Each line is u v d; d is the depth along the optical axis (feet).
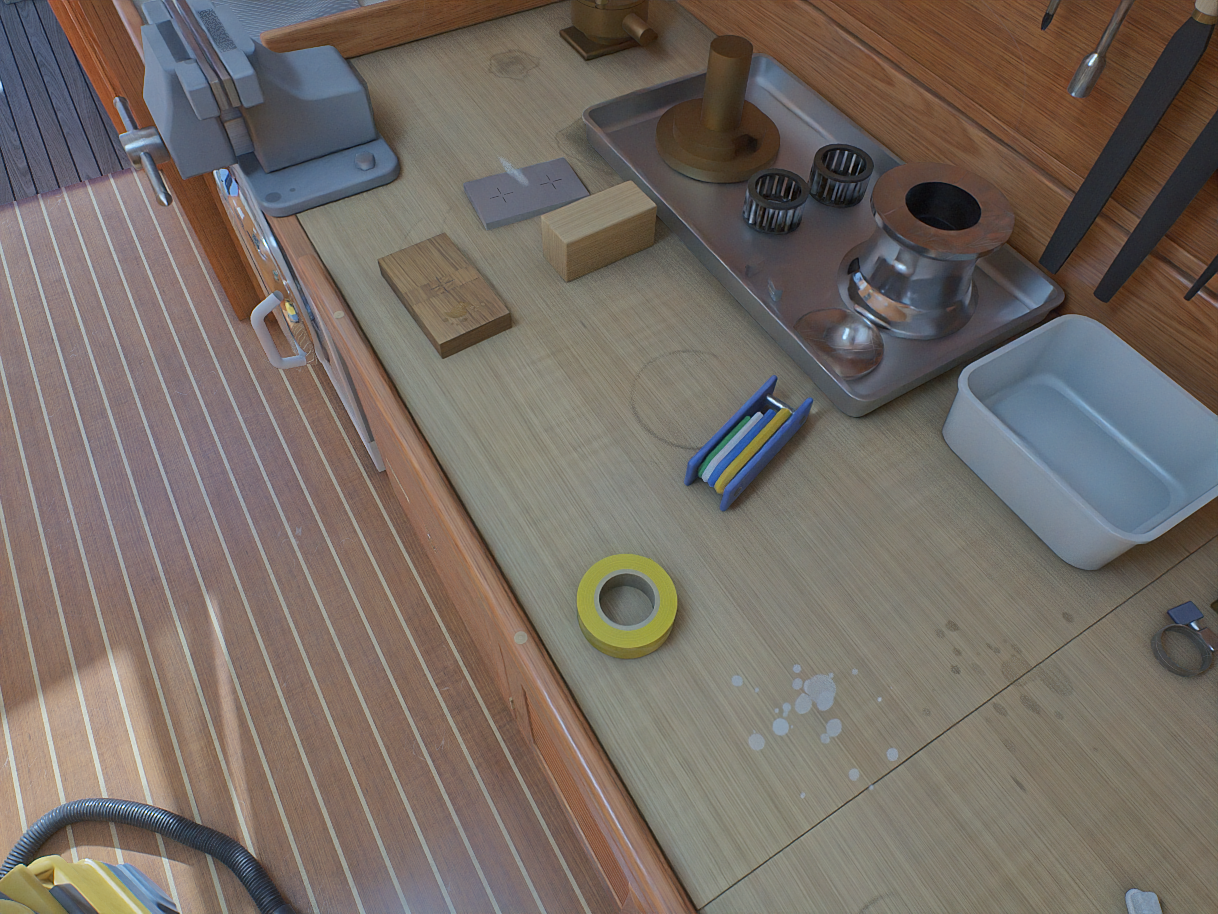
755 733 1.550
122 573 4.863
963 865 1.431
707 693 1.591
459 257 2.182
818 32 2.533
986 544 1.800
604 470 1.879
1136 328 2.028
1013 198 2.177
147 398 5.608
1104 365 1.935
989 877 1.421
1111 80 1.837
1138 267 1.958
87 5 4.145
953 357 1.981
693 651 1.638
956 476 1.900
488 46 2.885
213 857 4.018
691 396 2.011
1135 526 1.827
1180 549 1.808
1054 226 2.107
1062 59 1.914
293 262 2.322
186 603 4.768
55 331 5.927
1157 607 1.726
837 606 1.704
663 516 1.814
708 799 1.480
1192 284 1.870
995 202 2.015
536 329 2.122
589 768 1.436
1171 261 1.885
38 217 6.613
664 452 1.913
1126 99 1.826
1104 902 1.405
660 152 2.523
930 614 1.700
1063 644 1.672
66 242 6.458
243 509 5.136
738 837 1.445
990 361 1.845
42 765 4.236
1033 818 1.479
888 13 2.285
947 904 1.396
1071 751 1.549
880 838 1.452
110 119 7.384
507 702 4.060
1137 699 1.611
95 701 4.431
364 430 4.877
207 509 5.128
